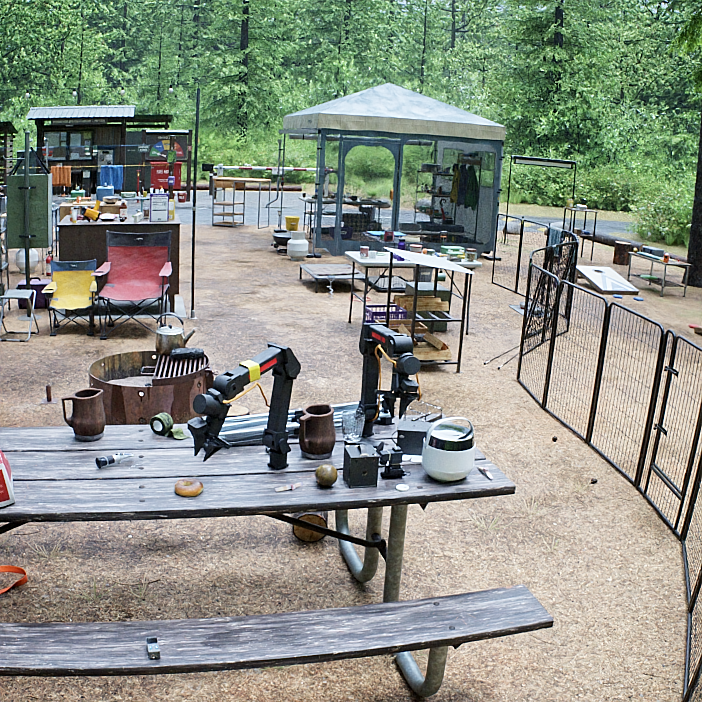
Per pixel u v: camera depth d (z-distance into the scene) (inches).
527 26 973.90
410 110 469.40
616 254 513.89
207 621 86.01
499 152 473.06
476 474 102.91
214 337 274.63
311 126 456.03
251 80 1125.96
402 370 98.49
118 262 281.64
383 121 449.05
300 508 92.56
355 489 96.95
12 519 83.63
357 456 96.41
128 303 320.19
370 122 447.44
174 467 99.91
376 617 89.15
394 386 100.38
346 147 448.53
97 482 93.55
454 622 88.52
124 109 745.27
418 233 480.61
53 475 94.26
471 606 92.02
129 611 112.79
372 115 448.81
